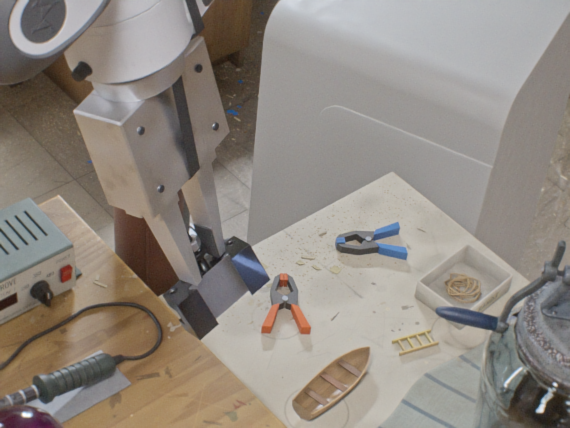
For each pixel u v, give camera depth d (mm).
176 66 801
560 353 1104
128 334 1357
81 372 1268
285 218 1937
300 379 1356
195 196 918
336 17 1711
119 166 821
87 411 1274
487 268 1490
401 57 1663
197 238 942
